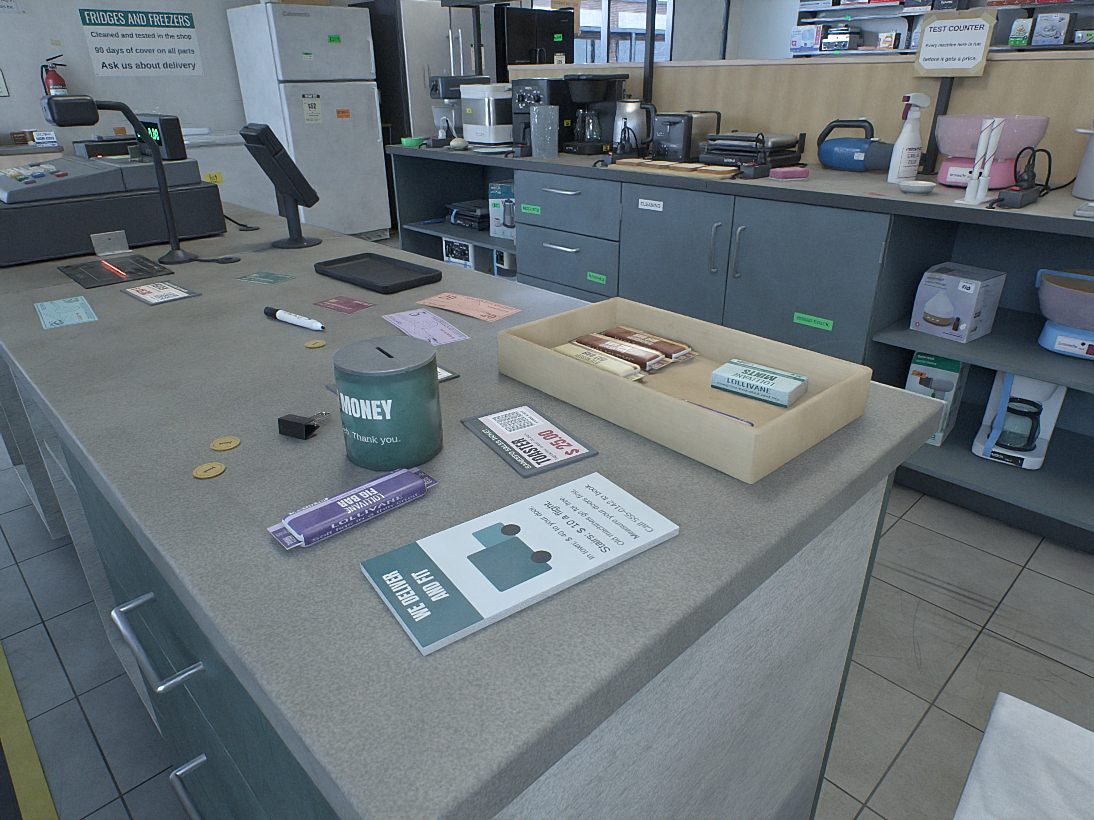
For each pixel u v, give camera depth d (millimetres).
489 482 596
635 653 420
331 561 502
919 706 1505
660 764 546
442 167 3950
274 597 468
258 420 709
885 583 1865
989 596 1814
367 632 437
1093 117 1927
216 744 697
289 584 480
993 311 2139
